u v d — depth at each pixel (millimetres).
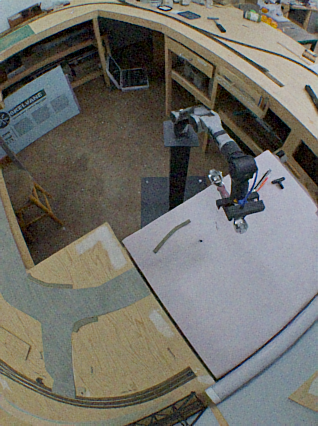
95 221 2028
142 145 2295
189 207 1071
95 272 818
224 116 1700
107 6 1717
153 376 677
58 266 830
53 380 671
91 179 2181
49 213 1824
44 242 1977
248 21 1522
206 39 1349
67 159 2283
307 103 1099
